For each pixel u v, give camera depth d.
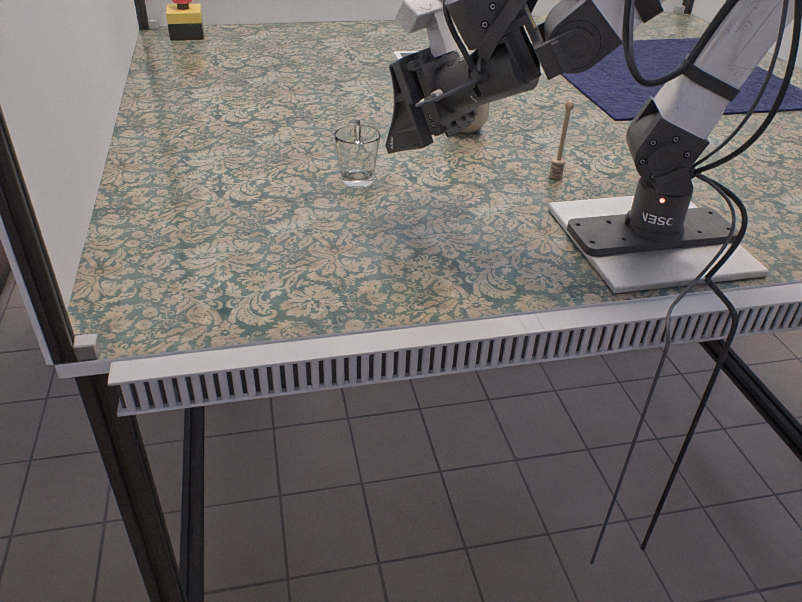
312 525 1.511
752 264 0.802
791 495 1.616
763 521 1.556
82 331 0.685
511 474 1.639
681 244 0.823
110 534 1.477
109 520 1.505
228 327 0.697
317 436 1.714
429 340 0.695
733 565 1.465
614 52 1.445
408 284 0.766
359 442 1.704
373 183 0.954
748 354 2.016
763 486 1.634
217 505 1.545
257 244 0.821
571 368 1.944
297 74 1.291
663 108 0.741
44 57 0.726
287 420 1.753
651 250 0.819
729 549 1.497
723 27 0.689
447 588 1.403
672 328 0.754
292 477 1.612
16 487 1.565
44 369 1.874
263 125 1.099
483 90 0.751
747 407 1.843
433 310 0.730
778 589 1.424
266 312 0.718
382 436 1.721
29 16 0.688
